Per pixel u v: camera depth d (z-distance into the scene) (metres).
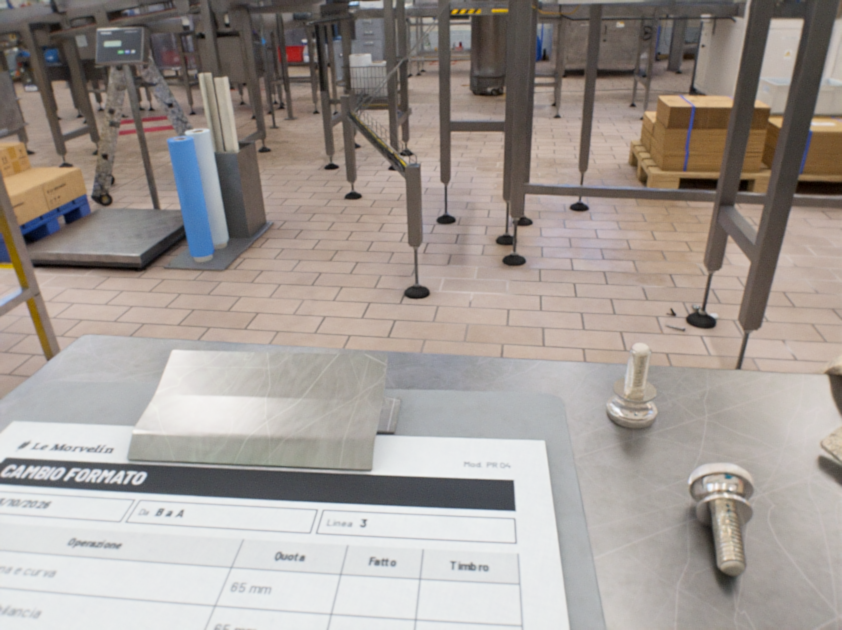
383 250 2.795
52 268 2.740
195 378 0.246
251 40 4.267
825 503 0.197
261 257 2.769
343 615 0.164
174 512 0.199
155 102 7.115
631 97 6.335
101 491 0.209
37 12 4.074
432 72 8.706
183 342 0.307
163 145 4.974
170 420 0.229
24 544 0.188
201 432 0.224
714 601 0.167
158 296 2.443
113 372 0.284
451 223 3.083
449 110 2.846
